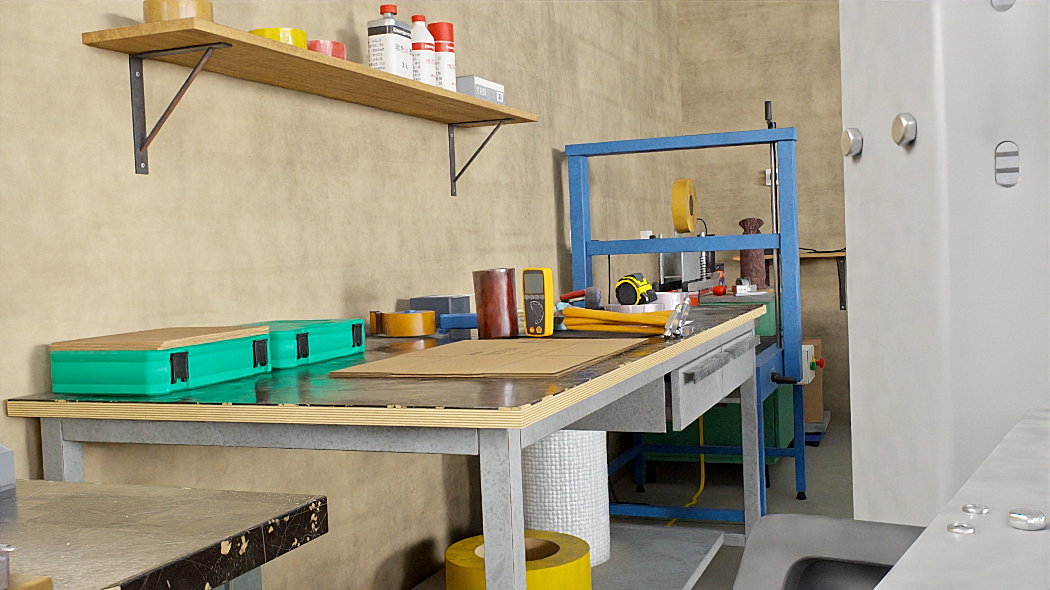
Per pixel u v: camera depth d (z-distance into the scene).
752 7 5.548
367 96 2.404
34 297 1.606
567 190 3.924
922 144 0.542
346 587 2.418
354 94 2.366
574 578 2.395
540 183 3.660
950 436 0.534
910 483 0.572
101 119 1.744
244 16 2.112
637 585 2.581
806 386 5.007
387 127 2.650
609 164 4.434
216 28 1.678
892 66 0.571
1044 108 0.503
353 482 2.458
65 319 1.662
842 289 5.457
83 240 1.701
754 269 4.596
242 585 0.813
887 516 0.602
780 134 3.455
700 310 2.851
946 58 0.525
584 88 4.143
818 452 4.861
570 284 3.930
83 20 1.712
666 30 5.433
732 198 5.639
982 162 0.519
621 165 4.601
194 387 1.569
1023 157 0.509
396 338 2.340
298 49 1.892
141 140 1.824
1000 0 5.096
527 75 3.568
